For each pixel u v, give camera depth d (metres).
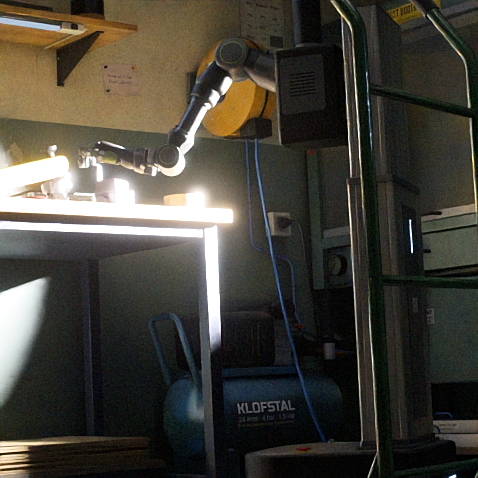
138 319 3.935
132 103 4.012
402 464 2.603
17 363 3.653
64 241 3.268
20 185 3.485
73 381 3.764
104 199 3.230
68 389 3.750
